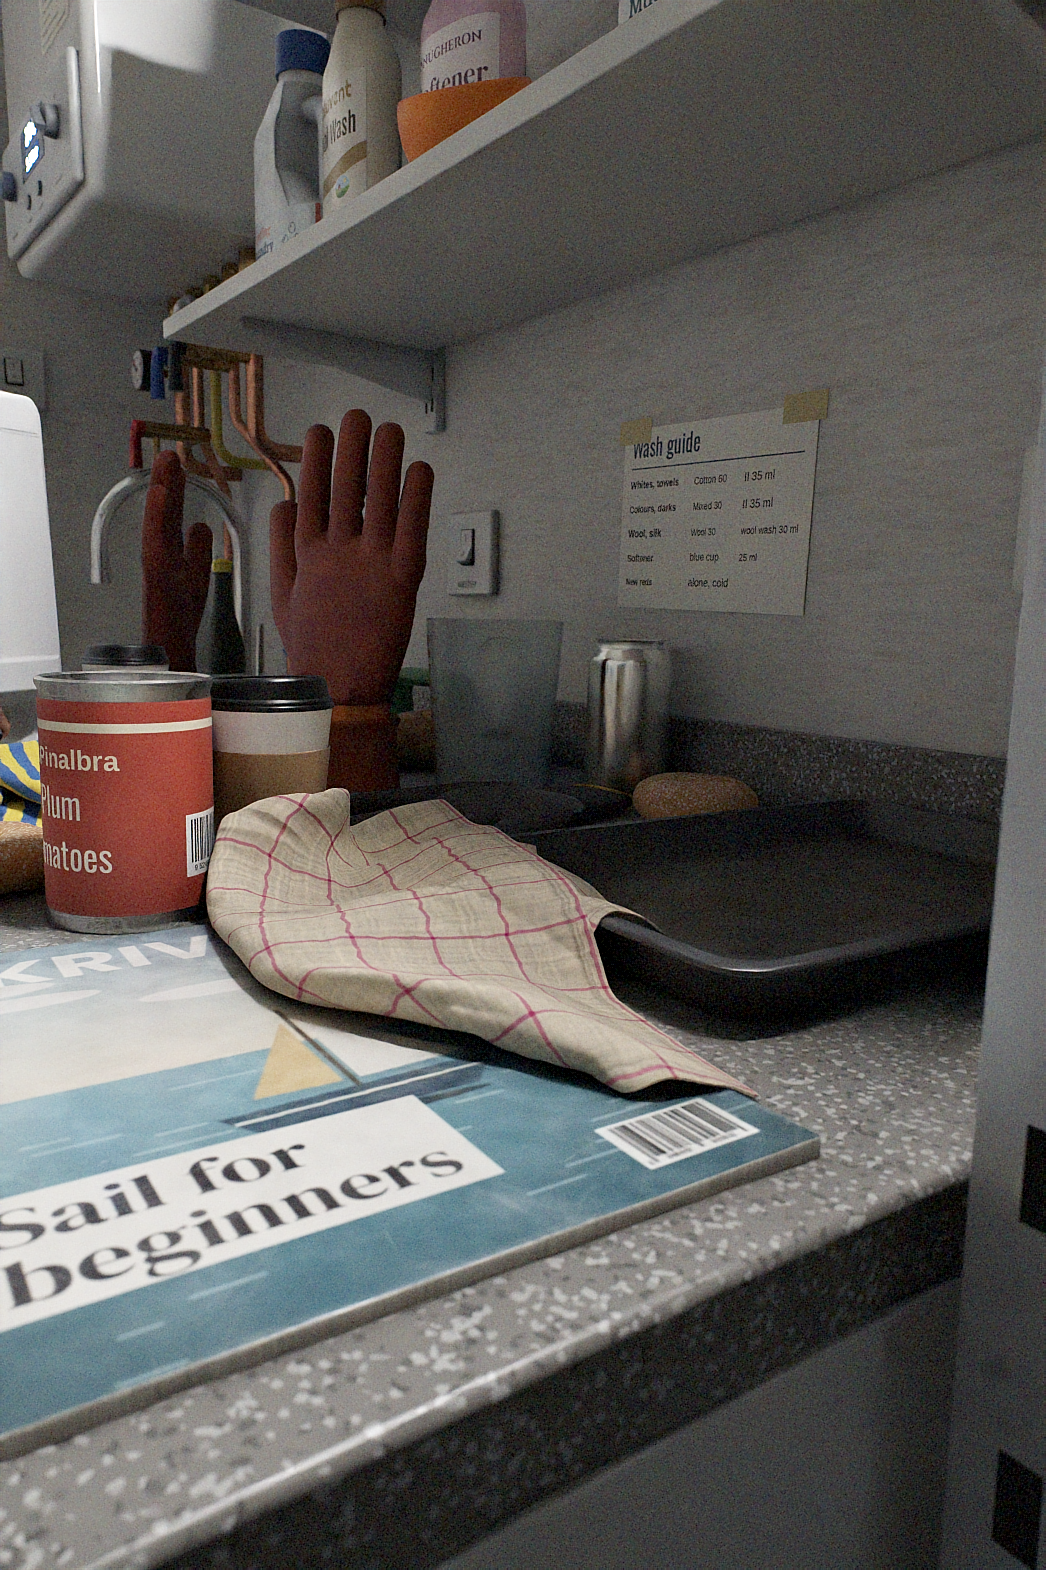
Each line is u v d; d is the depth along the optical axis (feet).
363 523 2.567
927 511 2.317
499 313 3.310
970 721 2.269
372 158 3.061
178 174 4.045
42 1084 1.038
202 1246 0.783
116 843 1.536
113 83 3.883
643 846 2.022
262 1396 0.661
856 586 2.477
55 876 1.568
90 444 5.534
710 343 2.792
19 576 2.871
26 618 2.902
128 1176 0.876
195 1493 0.590
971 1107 1.072
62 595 5.556
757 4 1.621
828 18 1.655
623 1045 1.054
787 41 1.722
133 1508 0.580
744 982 1.245
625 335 3.053
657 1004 1.328
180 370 4.310
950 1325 0.978
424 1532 0.659
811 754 2.541
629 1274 0.789
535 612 3.494
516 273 2.914
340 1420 0.643
